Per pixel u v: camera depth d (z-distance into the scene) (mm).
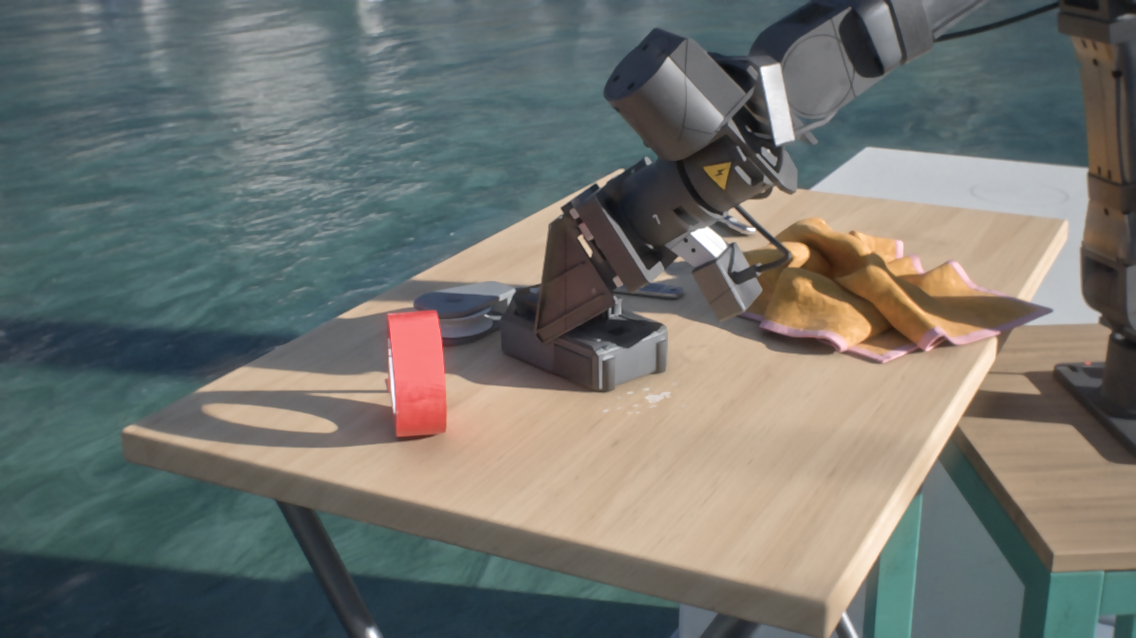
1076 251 1882
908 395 982
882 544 822
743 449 904
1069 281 1765
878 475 866
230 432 938
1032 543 966
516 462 890
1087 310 1663
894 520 843
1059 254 1870
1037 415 1141
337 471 881
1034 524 969
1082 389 1165
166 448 928
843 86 933
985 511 1067
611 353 988
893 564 1380
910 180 2246
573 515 822
